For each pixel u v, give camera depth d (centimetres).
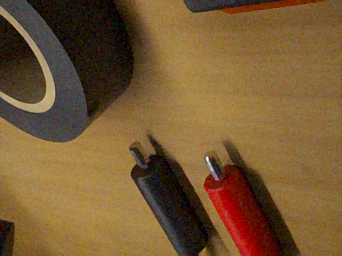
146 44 21.8
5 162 32.8
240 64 19.9
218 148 22.8
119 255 31.8
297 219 22.7
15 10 20.8
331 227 21.9
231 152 22.6
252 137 21.5
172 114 23.2
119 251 31.5
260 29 18.7
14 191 34.2
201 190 24.9
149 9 20.7
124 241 30.7
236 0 13.2
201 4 13.8
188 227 25.4
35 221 34.9
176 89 22.3
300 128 20.1
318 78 18.6
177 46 21.0
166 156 24.8
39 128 24.3
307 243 23.2
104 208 29.9
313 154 20.4
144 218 28.4
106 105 22.9
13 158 32.1
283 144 20.9
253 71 19.8
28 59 25.0
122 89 23.2
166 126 23.8
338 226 21.7
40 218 34.4
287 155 21.1
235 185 22.2
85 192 30.0
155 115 23.8
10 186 34.1
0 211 36.8
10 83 24.4
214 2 13.6
